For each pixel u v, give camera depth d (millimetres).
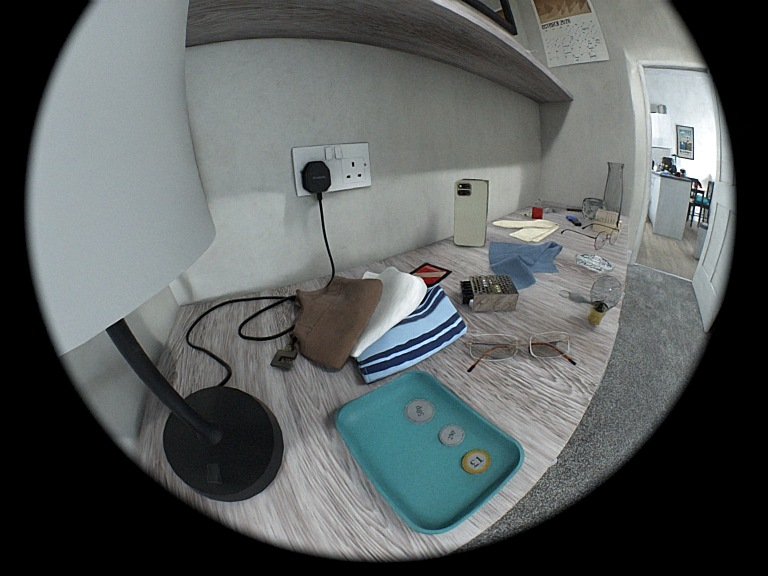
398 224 479
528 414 104
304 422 124
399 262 436
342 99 371
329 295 307
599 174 586
